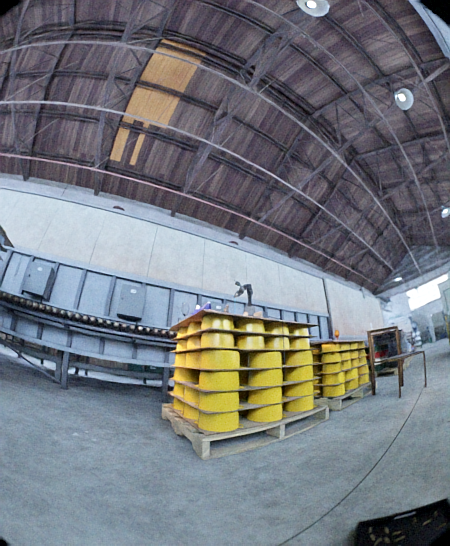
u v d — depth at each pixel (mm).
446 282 4132
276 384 1257
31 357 3380
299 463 670
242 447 937
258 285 3950
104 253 2694
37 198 2306
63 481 303
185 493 462
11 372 1405
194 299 3208
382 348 3255
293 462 694
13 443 334
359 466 473
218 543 194
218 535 230
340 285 5610
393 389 1626
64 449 535
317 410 1279
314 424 1209
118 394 2300
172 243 3345
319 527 197
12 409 628
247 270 3952
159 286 2967
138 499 367
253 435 1185
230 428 988
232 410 1042
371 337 1993
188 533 232
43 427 647
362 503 230
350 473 447
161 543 170
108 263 2678
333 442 827
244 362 1566
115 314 2517
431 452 267
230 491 490
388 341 3913
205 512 349
